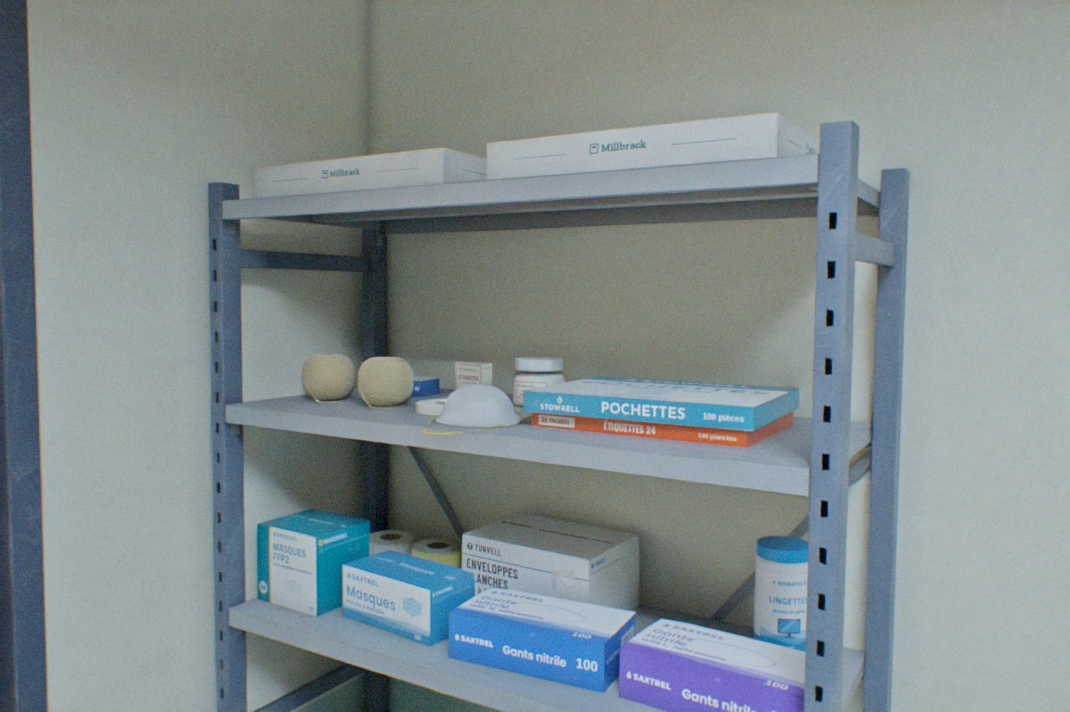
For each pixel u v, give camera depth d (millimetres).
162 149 1338
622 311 1452
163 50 1333
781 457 961
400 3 1671
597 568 1300
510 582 1360
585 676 1124
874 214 1191
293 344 1585
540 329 1540
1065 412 1121
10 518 1151
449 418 1189
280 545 1410
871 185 1233
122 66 1276
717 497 1380
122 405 1298
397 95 1687
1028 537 1151
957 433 1190
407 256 1694
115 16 1264
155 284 1337
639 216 1392
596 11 1449
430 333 1674
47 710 1202
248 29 1470
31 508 1172
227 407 1381
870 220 1236
